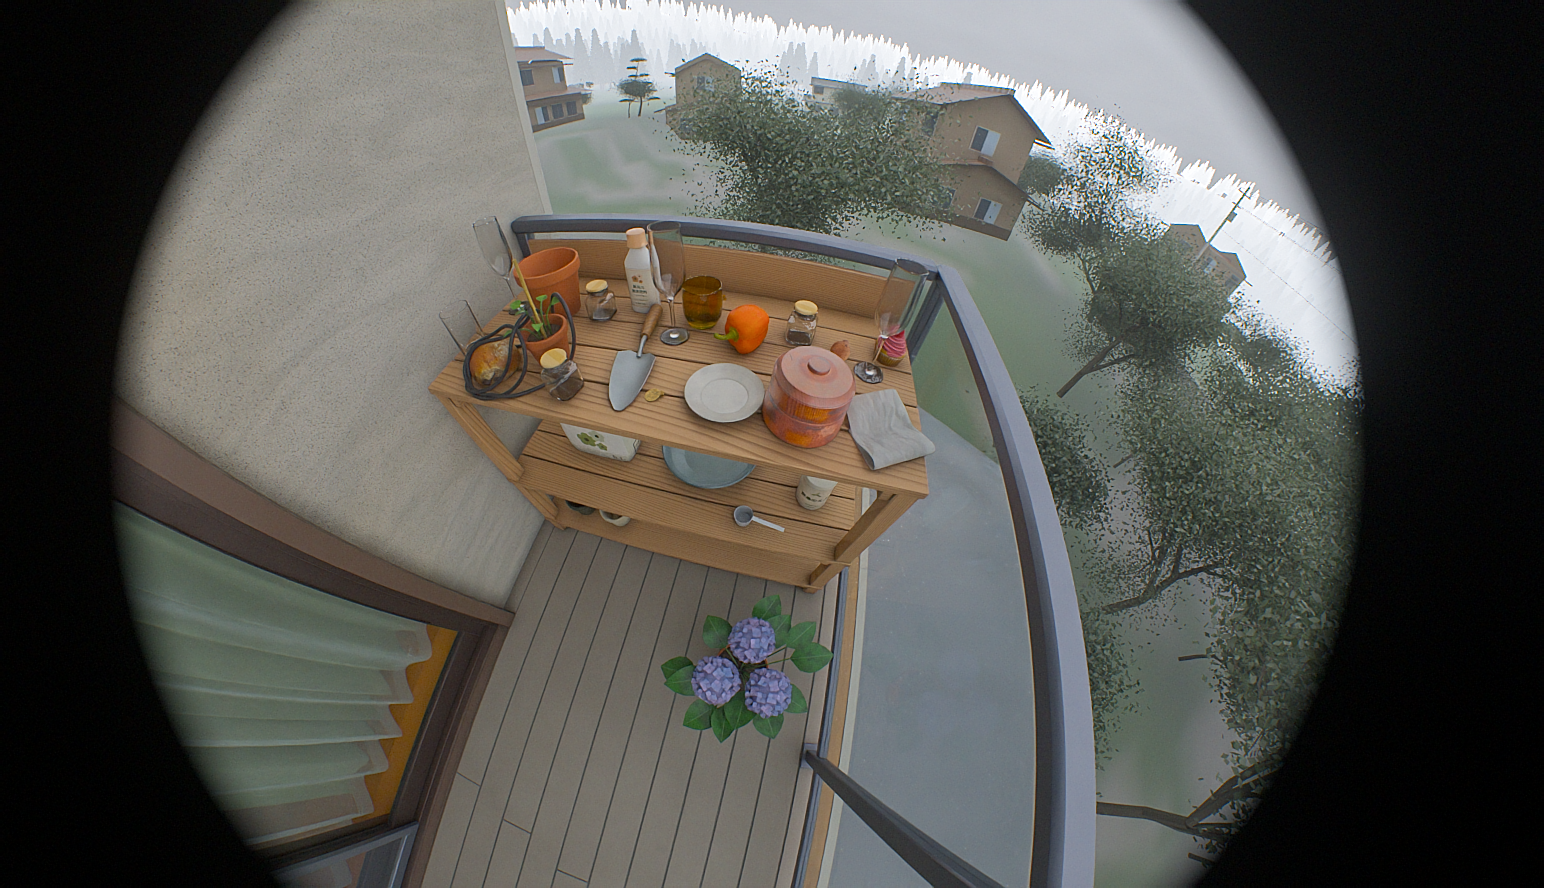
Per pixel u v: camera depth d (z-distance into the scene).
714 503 0.840
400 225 0.432
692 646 0.948
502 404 0.530
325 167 0.270
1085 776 0.150
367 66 0.248
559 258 0.645
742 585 1.064
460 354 0.606
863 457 0.497
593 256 0.727
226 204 0.165
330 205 0.301
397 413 0.534
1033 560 0.268
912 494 0.473
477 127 0.496
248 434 0.264
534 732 0.759
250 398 0.261
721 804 0.695
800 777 0.741
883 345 0.598
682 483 0.867
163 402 0.149
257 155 0.176
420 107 0.365
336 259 0.342
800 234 0.633
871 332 0.684
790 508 0.840
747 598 1.041
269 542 0.299
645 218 0.663
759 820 0.672
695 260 0.697
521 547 1.032
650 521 0.807
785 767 0.758
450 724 0.727
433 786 0.610
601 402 0.538
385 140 0.338
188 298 0.156
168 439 0.147
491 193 0.606
